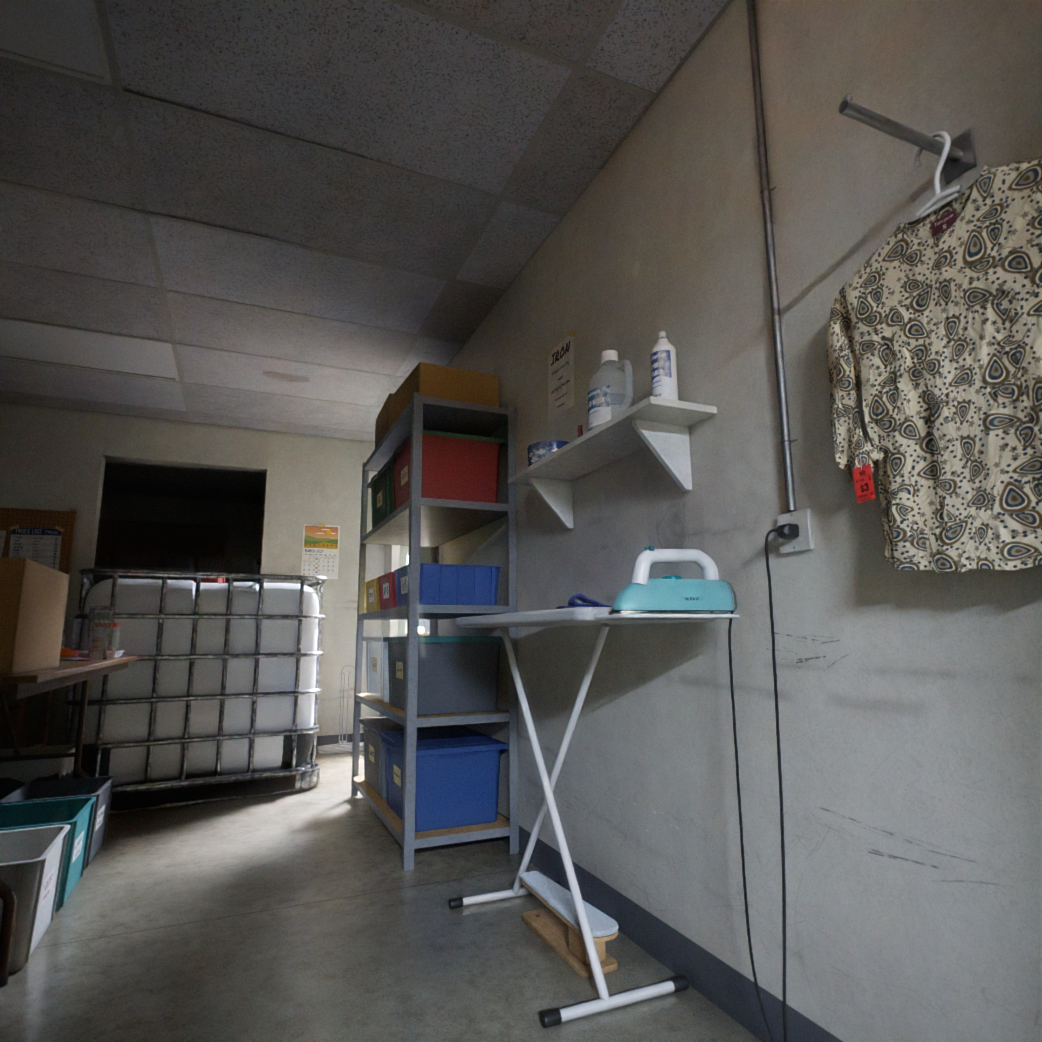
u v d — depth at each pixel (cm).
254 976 163.2
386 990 156.2
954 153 107.7
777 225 147.0
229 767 345.3
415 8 167.7
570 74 187.9
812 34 141.0
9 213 247.7
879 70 124.8
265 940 182.4
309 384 418.4
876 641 117.9
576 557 225.7
